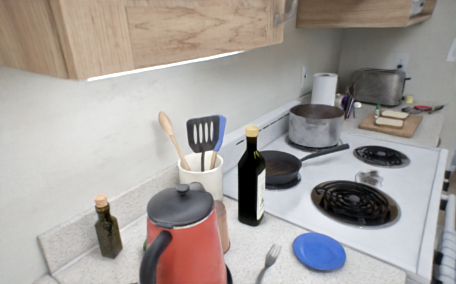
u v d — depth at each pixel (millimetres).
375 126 1375
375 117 1488
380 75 1664
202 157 711
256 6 518
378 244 709
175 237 466
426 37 1699
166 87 815
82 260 685
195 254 482
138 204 803
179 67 838
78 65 294
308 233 723
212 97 989
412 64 1775
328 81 1418
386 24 1148
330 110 1296
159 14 357
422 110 1589
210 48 445
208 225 489
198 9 407
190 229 467
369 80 1708
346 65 1996
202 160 721
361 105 1749
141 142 788
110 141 712
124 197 759
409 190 917
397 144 1232
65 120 615
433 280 683
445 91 1729
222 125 789
